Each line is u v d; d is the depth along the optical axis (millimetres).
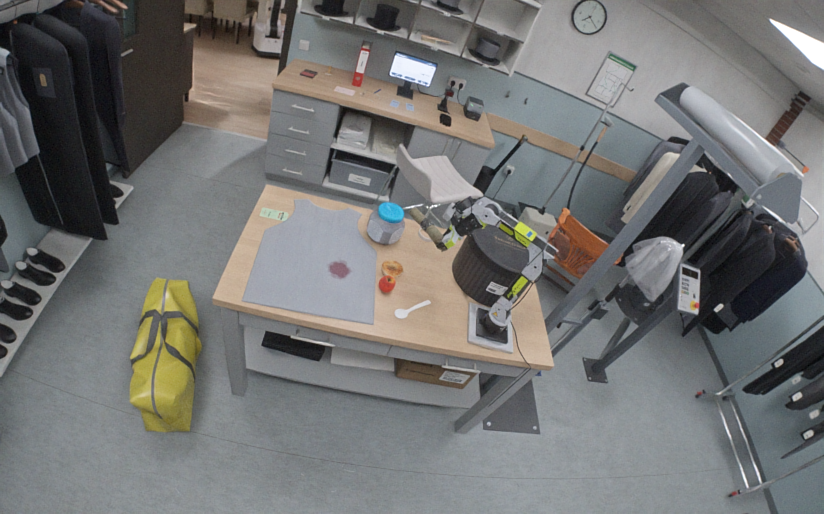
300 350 1970
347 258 1659
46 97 1304
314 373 1972
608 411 2622
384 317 1512
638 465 2349
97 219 1864
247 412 1914
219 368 2026
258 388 2027
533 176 3798
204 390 1910
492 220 1340
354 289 1556
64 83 1291
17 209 1719
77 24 1472
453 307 1656
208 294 2321
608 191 3871
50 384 1579
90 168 1763
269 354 1962
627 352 3127
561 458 2255
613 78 3009
